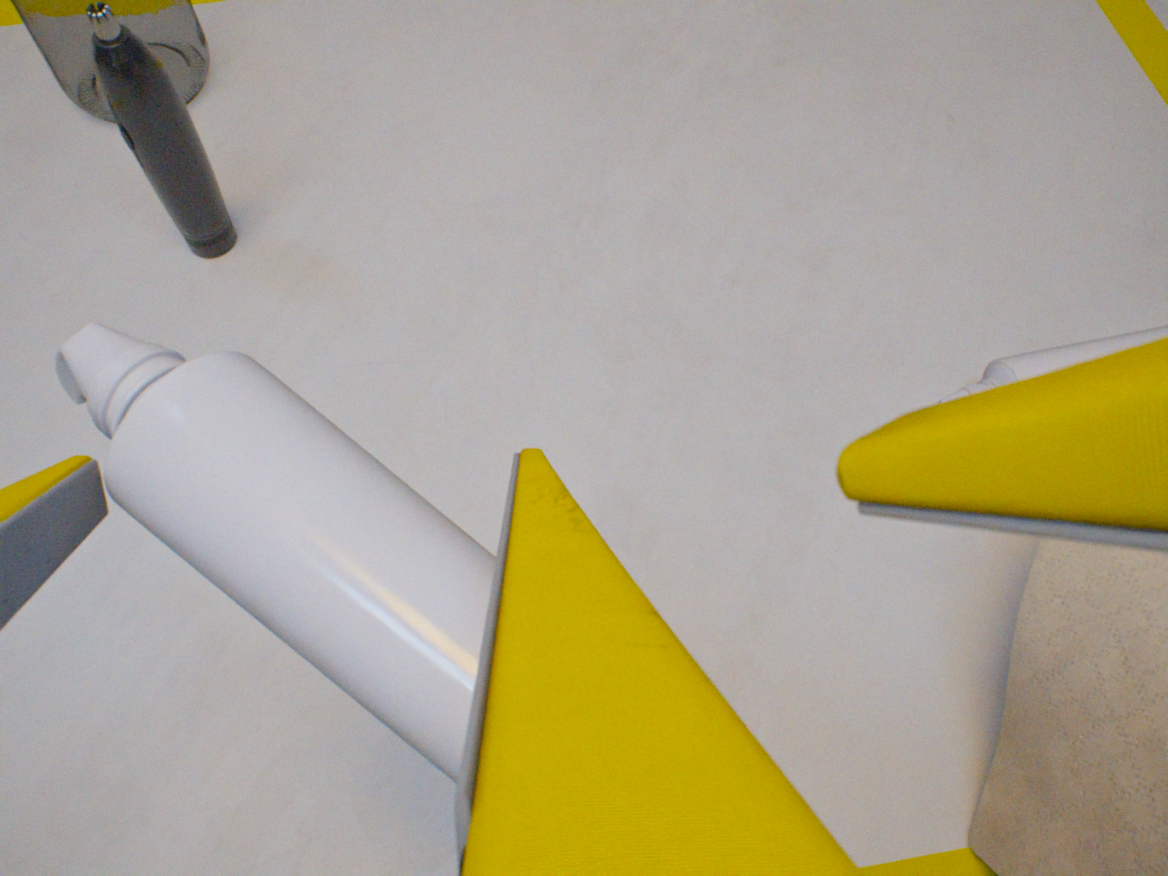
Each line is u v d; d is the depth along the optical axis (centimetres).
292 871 32.5
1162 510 5.2
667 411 41.4
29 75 52.5
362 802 33.6
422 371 42.6
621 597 11.1
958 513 6.3
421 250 46.1
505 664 9.9
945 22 54.0
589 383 42.2
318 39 53.8
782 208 47.2
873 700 35.2
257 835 33.1
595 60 52.7
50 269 45.7
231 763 34.3
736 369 42.5
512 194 47.8
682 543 38.4
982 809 32.3
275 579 14.7
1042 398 5.7
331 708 35.2
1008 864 30.8
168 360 17.3
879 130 49.8
